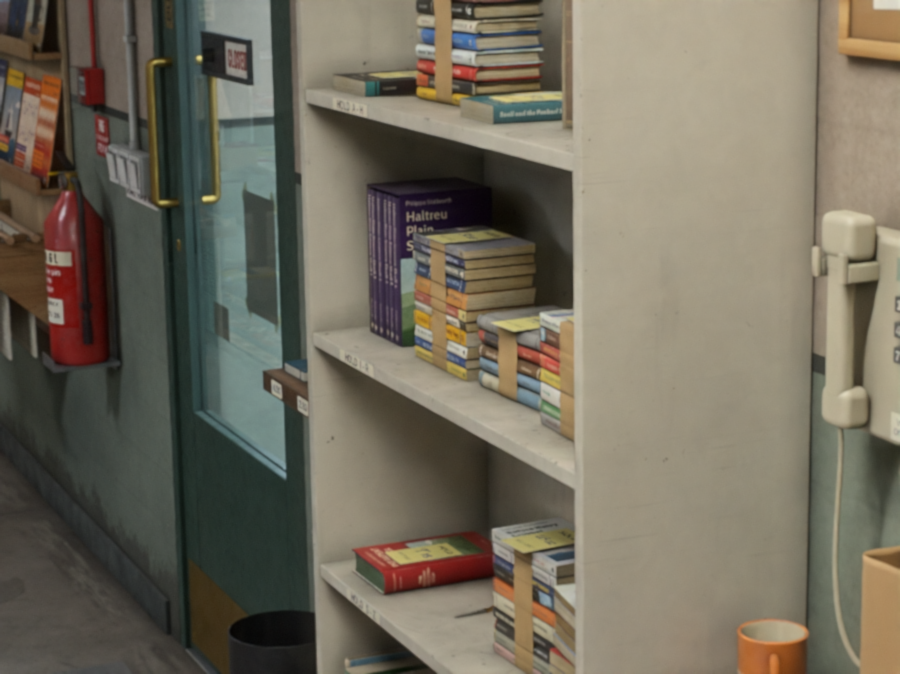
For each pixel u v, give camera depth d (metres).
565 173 2.961
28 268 5.794
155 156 4.802
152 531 5.312
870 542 2.384
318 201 3.115
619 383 2.356
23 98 6.021
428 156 3.172
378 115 2.821
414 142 3.159
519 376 2.687
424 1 2.850
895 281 2.213
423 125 2.683
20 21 5.837
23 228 5.860
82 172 5.609
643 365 2.364
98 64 5.340
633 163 2.311
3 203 6.396
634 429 2.375
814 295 2.439
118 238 5.331
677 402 2.391
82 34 5.460
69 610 5.432
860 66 2.310
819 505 2.473
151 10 4.849
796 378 2.449
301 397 3.448
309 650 3.801
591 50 2.265
